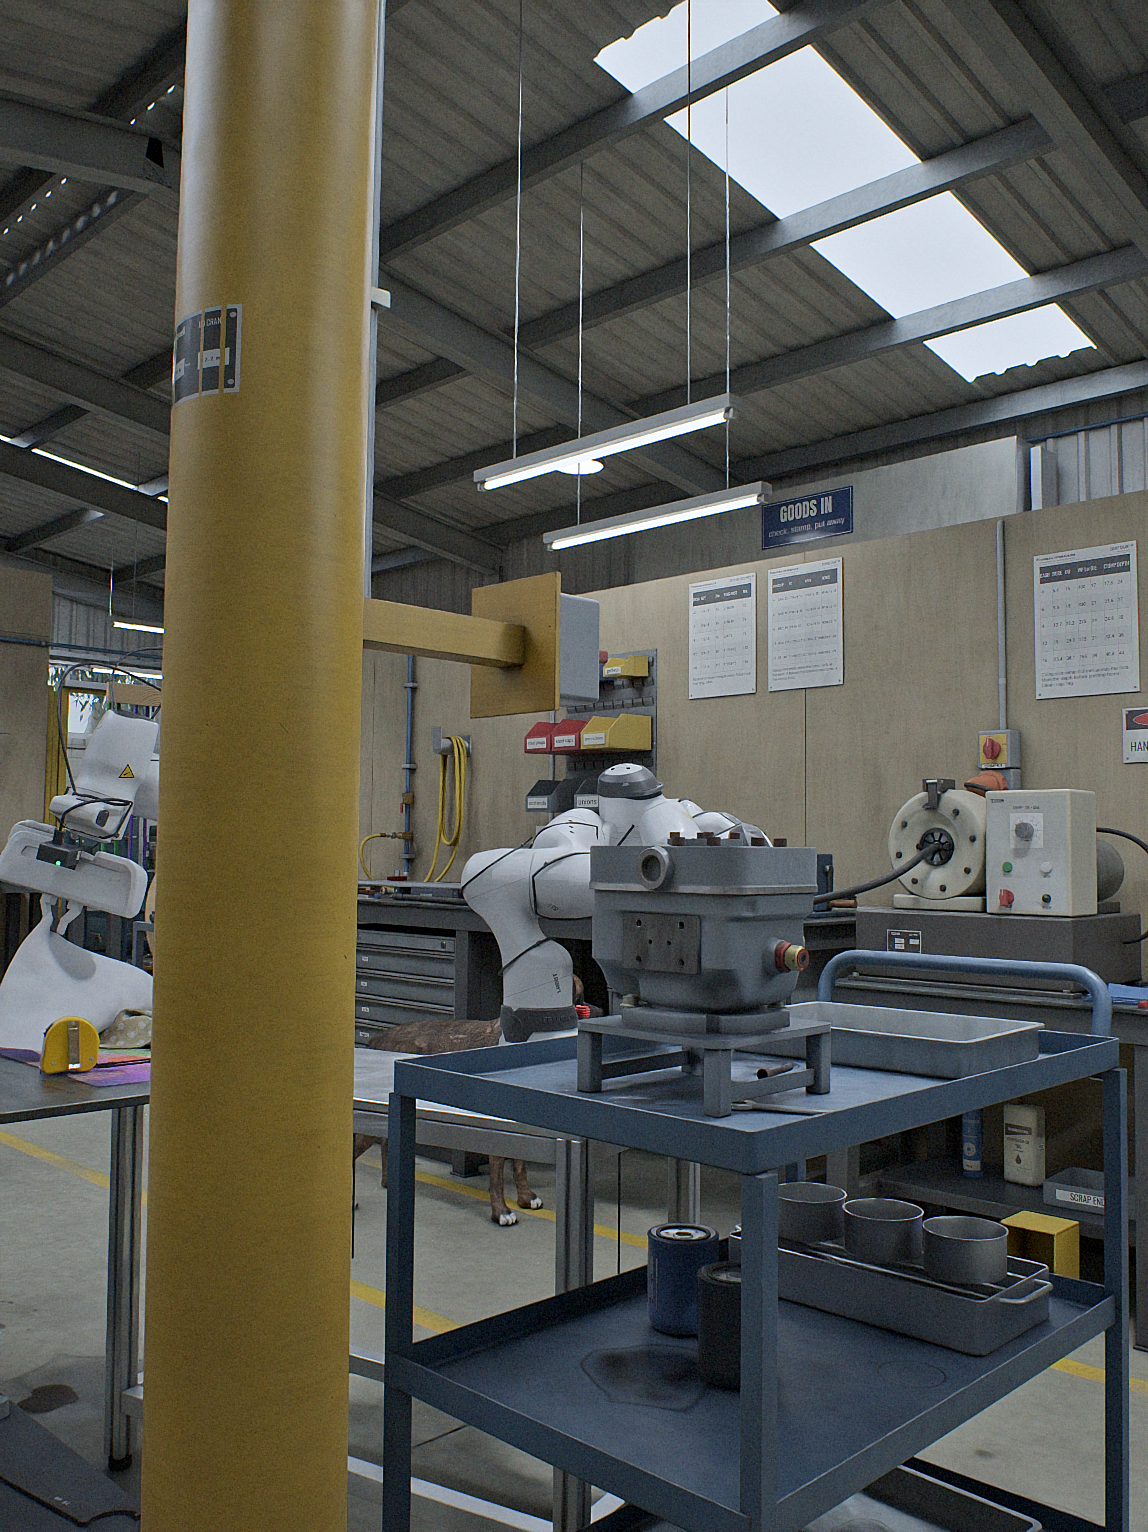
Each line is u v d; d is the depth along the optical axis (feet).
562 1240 5.766
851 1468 4.030
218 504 3.391
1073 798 10.039
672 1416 4.573
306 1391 3.314
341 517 3.518
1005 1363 4.794
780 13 15.868
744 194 19.712
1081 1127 11.515
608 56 17.078
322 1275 3.373
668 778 15.224
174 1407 3.258
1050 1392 8.357
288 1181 3.311
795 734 13.971
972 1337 5.132
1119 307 21.478
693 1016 4.659
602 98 17.911
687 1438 4.399
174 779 3.403
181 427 3.483
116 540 40.669
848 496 26.124
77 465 34.520
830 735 13.651
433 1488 6.143
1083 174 16.206
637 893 4.865
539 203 20.493
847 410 26.354
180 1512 3.231
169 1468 3.253
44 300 25.436
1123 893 11.370
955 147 18.059
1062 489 24.343
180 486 3.466
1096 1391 8.370
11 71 17.756
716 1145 3.817
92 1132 15.761
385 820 19.099
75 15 16.532
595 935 5.024
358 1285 10.348
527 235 21.492
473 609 4.476
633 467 30.387
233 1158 3.270
